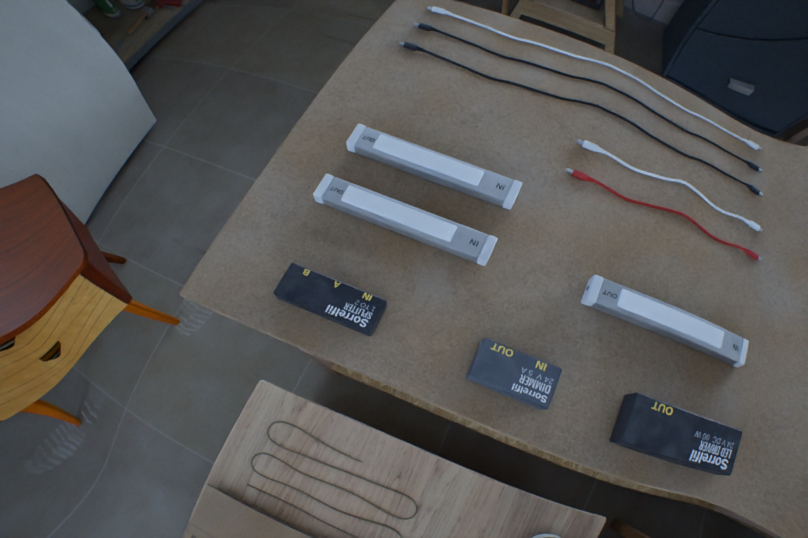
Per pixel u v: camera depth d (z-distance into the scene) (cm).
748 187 59.8
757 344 51.5
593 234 56.2
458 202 57.3
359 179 58.1
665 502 121.0
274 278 53.0
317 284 50.4
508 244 55.4
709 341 49.4
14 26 103.4
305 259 54.0
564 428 47.9
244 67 175.2
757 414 48.2
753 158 62.7
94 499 115.7
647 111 64.0
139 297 139.9
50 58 107.9
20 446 120.9
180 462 122.6
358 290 50.2
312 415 88.4
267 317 51.3
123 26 176.9
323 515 81.8
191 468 122.2
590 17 159.6
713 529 117.4
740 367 50.4
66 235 86.8
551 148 60.7
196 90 170.8
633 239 56.1
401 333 51.1
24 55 104.9
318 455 85.8
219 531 77.2
